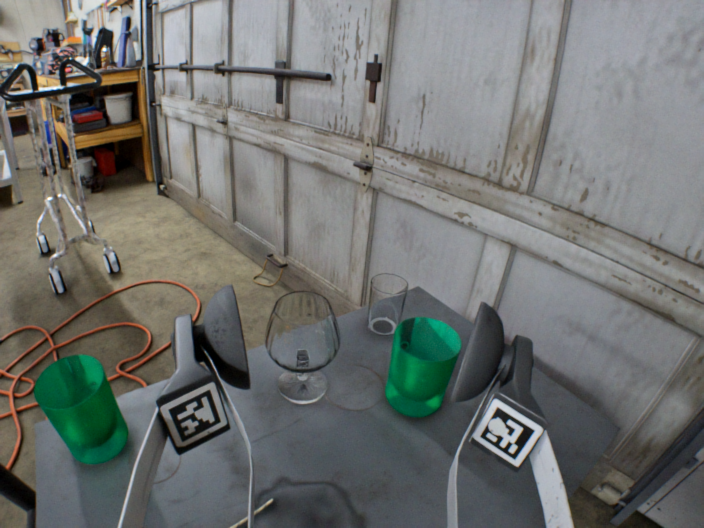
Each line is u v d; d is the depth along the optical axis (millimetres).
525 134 823
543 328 954
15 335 1307
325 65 1213
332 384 538
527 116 804
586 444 455
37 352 1252
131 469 384
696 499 753
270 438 451
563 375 944
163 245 2065
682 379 694
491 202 945
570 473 417
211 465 408
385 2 954
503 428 111
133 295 1644
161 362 1316
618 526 849
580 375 906
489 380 131
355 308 1485
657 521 839
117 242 2059
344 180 1327
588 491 948
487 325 130
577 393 925
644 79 602
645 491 764
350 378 551
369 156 1189
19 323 1373
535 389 546
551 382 560
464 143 959
